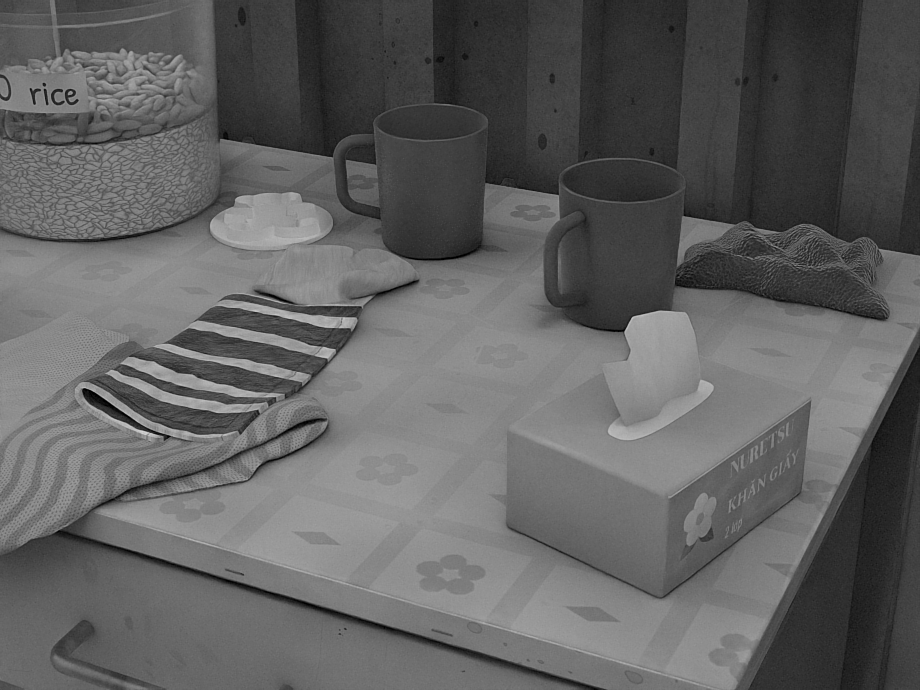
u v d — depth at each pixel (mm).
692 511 758
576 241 1004
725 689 706
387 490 853
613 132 1247
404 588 773
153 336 1020
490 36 1260
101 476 843
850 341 1008
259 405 907
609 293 1007
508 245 1148
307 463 879
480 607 759
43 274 1107
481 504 840
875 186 1149
